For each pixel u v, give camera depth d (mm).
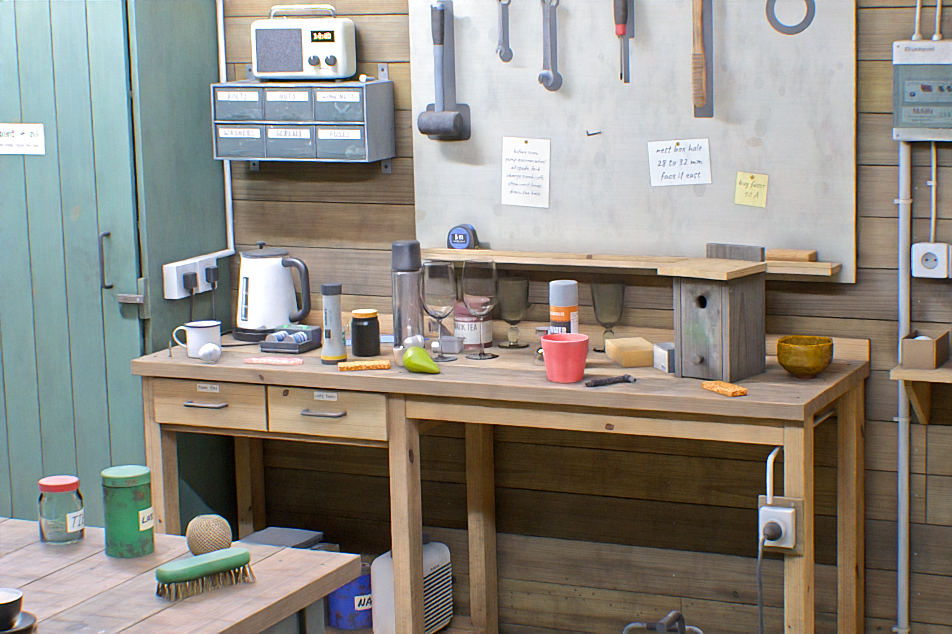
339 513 5684
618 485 5329
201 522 3763
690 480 5245
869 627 5110
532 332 5344
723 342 4771
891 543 5054
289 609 3573
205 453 5636
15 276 5512
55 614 3495
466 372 4986
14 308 5529
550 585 5453
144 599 3560
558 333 4906
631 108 5132
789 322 5074
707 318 4788
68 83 5349
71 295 5446
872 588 5090
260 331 5452
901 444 4979
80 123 5353
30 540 3946
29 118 5416
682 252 5134
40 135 5408
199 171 5550
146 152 5330
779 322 5085
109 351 5424
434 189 5387
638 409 4743
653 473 5284
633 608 5364
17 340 5541
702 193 5090
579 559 5405
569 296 4965
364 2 5416
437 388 4908
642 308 5235
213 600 3545
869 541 5076
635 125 5134
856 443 4965
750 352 4833
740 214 5058
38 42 5368
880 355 4993
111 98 5302
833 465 5084
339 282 5574
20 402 5569
